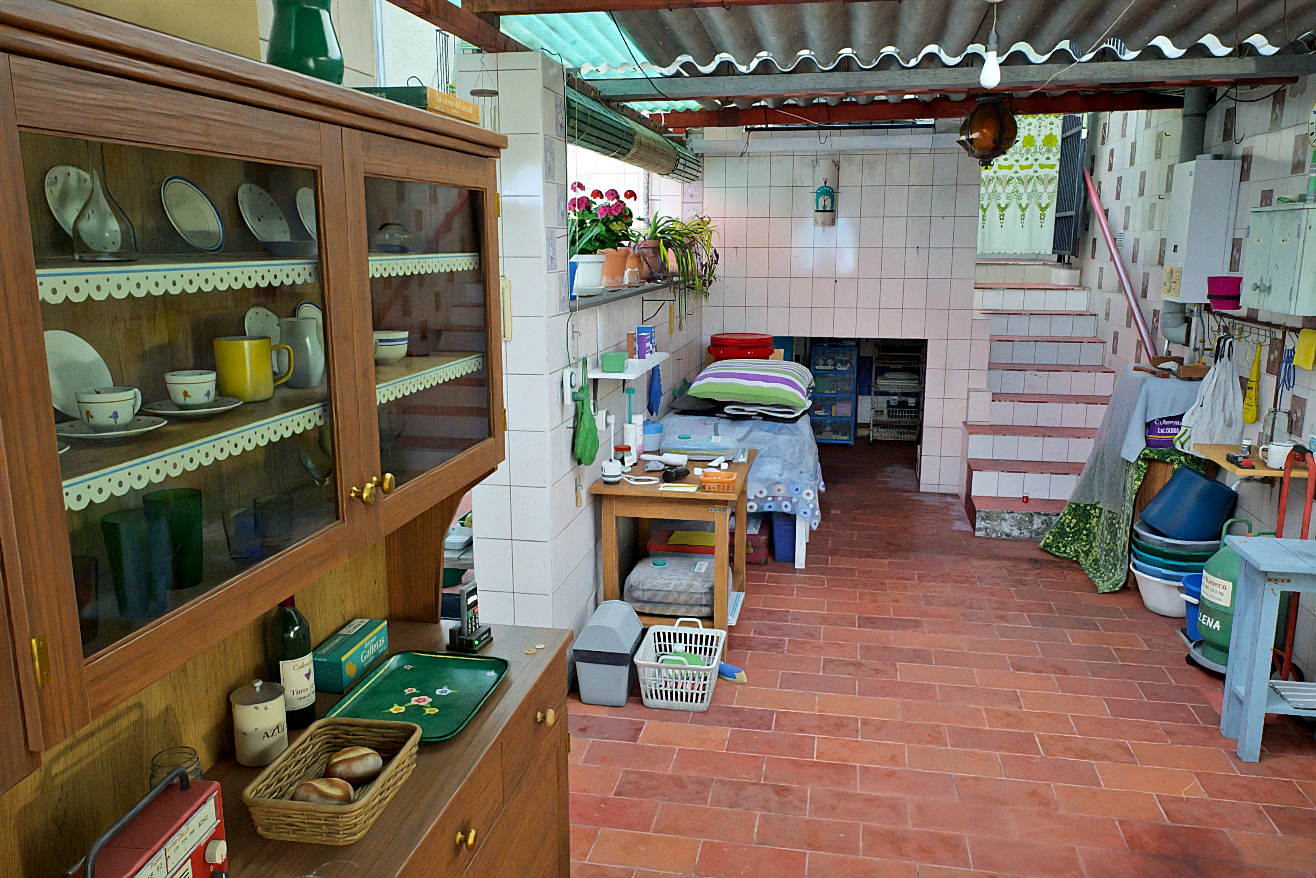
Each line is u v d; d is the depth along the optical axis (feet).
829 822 10.043
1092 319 24.202
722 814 10.178
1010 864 9.379
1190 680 13.281
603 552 13.606
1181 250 16.116
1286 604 12.887
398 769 5.164
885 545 19.075
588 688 12.487
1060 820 10.088
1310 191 12.359
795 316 22.820
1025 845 9.672
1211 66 13.195
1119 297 22.294
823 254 22.434
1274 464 12.346
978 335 22.155
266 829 4.807
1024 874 9.233
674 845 9.661
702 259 22.965
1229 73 13.179
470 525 14.211
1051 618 15.430
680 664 12.684
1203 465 15.922
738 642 14.498
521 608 12.135
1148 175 20.466
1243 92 15.595
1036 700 12.696
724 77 14.355
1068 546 18.464
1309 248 11.916
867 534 19.782
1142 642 14.529
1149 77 13.429
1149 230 20.240
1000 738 11.734
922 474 22.988
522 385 11.569
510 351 11.517
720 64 14.902
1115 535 17.088
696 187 22.666
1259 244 13.071
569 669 12.922
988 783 10.766
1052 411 21.866
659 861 9.413
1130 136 21.936
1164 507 15.257
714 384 17.376
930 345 22.389
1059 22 12.055
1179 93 17.860
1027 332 24.538
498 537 12.007
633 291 15.656
